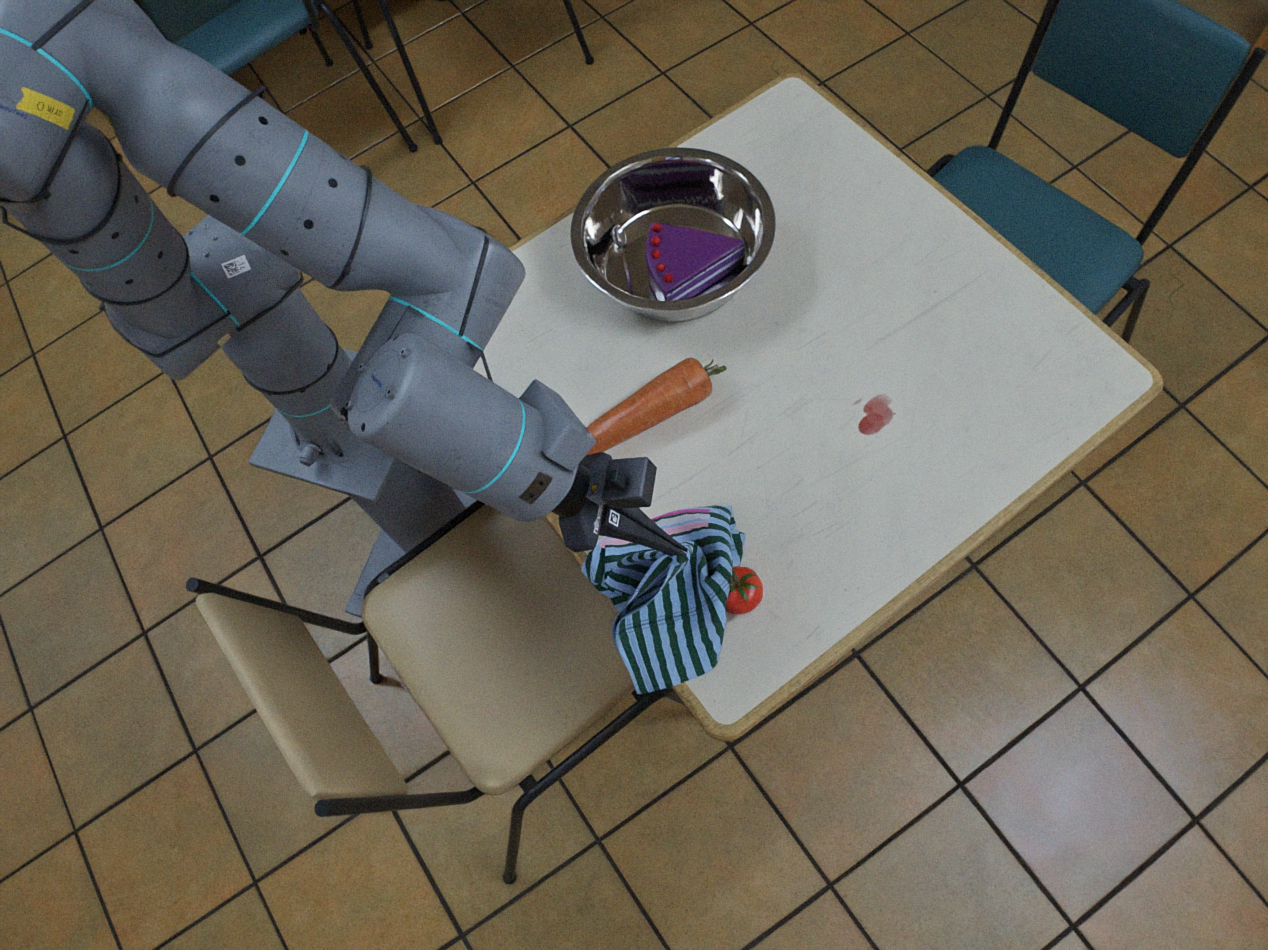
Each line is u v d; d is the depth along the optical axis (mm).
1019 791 1662
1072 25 1467
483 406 756
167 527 2087
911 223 1294
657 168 1296
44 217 723
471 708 1390
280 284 1045
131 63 654
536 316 1300
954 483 1131
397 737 1833
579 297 1305
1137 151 2214
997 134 1710
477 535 1503
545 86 2516
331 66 2656
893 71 2402
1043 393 1166
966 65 2385
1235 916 1530
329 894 1723
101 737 1900
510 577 1470
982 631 1788
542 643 1420
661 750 1767
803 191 1338
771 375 1220
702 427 1200
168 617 1997
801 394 1204
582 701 1377
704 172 1289
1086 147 2235
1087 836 1616
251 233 736
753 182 1245
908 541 1108
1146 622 1757
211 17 1894
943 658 1776
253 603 1223
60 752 1896
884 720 1742
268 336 1091
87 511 2131
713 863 1674
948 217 1292
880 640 1805
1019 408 1162
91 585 2050
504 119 2482
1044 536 1850
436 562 1493
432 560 1496
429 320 806
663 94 2454
